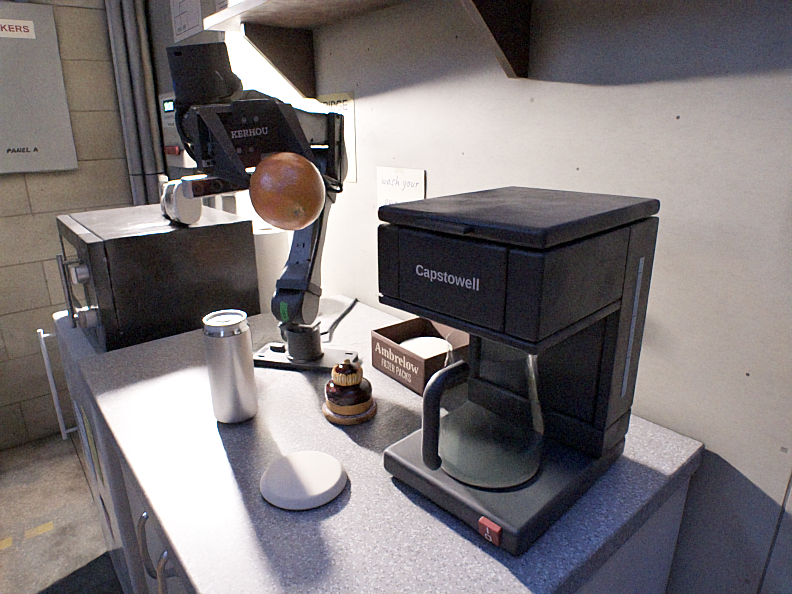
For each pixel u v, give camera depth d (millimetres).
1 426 2196
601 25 685
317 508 583
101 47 2121
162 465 662
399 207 525
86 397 1071
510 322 445
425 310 522
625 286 539
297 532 548
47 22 1905
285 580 488
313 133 856
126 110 2113
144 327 1102
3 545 1690
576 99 735
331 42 1163
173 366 943
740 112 581
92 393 850
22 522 1795
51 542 1706
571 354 602
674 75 628
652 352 721
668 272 682
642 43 649
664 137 652
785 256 574
